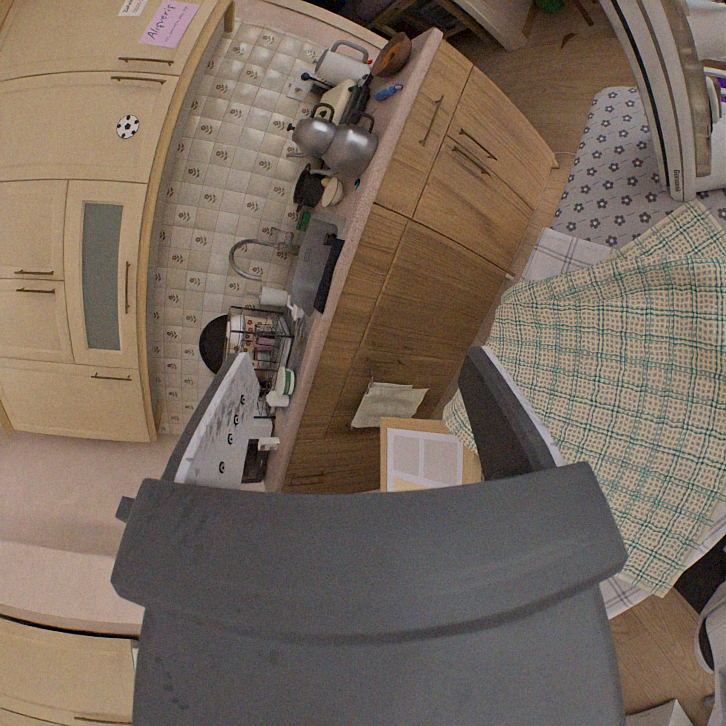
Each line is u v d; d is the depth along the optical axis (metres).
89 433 0.942
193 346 1.299
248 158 0.919
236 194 0.993
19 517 0.555
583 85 0.647
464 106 0.616
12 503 0.569
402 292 0.963
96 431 0.962
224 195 0.972
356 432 1.314
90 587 0.352
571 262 0.267
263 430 1.273
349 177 0.782
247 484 1.475
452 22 1.042
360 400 1.194
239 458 0.085
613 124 0.174
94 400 0.888
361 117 0.753
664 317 0.169
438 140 0.672
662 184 0.133
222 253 1.117
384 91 0.575
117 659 0.314
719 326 0.107
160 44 0.327
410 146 0.660
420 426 0.447
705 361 0.127
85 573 0.372
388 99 0.602
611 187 0.205
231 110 0.759
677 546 0.118
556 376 0.285
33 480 0.745
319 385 1.053
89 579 0.367
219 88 0.675
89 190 0.508
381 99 0.618
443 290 1.034
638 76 0.059
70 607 0.271
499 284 1.149
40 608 0.206
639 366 0.196
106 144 0.455
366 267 0.852
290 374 1.027
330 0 1.098
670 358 0.165
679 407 0.153
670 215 0.147
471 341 1.292
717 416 0.114
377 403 1.170
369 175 0.668
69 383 0.788
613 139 0.182
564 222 0.270
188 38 0.355
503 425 0.072
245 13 0.474
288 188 1.071
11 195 0.327
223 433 0.075
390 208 0.763
